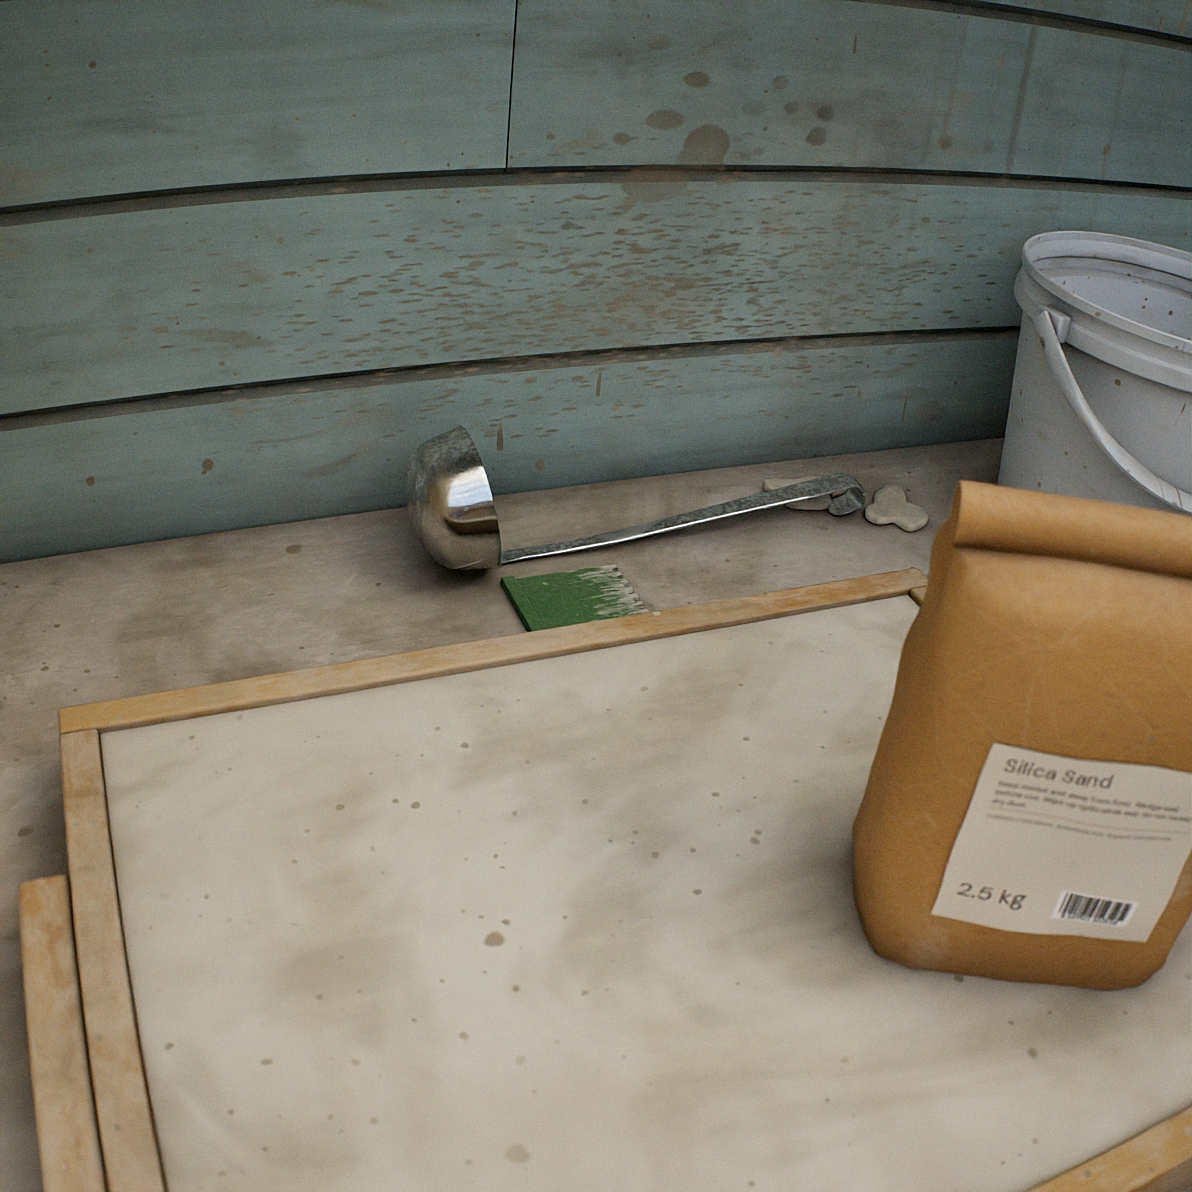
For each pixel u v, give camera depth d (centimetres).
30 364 62.9
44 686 59.6
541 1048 40.6
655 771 52.9
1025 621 36.3
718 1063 40.6
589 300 74.5
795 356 82.8
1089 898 41.0
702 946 45.0
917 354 86.8
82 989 39.8
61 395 64.6
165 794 48.8
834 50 70.6
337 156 63.4
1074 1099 39.8
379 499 76.7
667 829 50.0
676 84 68.3
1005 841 39.9
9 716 57.4
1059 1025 42.6
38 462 66.2
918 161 77.4
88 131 57.2
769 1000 43.1
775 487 82.6
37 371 63.3
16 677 60.0
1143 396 66.6
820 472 86.2
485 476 66.0
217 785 49.6
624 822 50.1
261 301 66.4
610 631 60.4
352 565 71.3
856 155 75.5
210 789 49.3
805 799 52.2
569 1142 37.5
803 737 55.6
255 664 62.9
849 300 81.8
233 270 64.7
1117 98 80.3
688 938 45.3
